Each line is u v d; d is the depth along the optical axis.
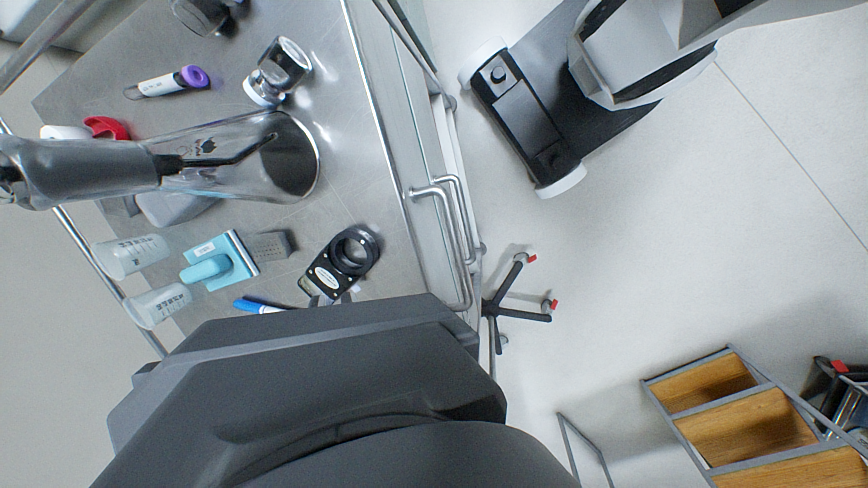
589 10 0.345
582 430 1.508
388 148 0.202
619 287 1.121
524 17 0.832
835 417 0.971
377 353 0.070
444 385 0.058
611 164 0.947
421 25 0.674
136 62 0.214
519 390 1.483
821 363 1.024
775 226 0.901
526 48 0.735
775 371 1.113
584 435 1.521
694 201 0.931
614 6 0.310
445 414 0.050
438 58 0.933
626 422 1.413
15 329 0.247
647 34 0.293
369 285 0.253
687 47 0.263
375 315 0.090
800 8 0.179
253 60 0.193
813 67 0.720
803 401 0.826
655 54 0.301
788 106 0.768
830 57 0.704
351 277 0.228
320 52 0.181
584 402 1.418
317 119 0.201
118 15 0.287
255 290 0.294
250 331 0.074
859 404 0.916
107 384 0.304
